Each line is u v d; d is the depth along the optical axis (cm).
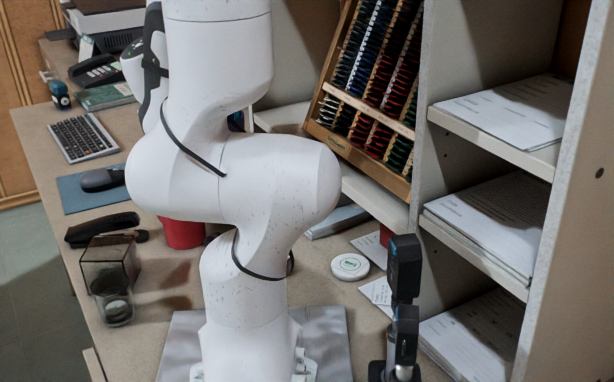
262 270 71.2
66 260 115.0
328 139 105.3
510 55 76.7
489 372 83.8
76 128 166.1
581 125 54.4
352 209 123.3
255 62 59.9
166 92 85.0
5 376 188.3
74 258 115.5
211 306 75.8
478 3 70.1
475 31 71.9
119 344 95.1
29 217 269.9
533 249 70.5
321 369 87.8
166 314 100.8
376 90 99.9
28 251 246.9
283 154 64.8
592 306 72.1
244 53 58.7
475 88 76.2
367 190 95.3
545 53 79.9
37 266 237.8
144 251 116.8
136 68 95.0
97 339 96.2
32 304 217.9
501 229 74.3
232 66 58.8
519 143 62.9
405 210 89.8
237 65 58.9
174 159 64.3
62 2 241.0
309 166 64.4
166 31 60.0
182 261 113.6
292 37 121.2
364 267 108.0
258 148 65.6
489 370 84.1
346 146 101.1
